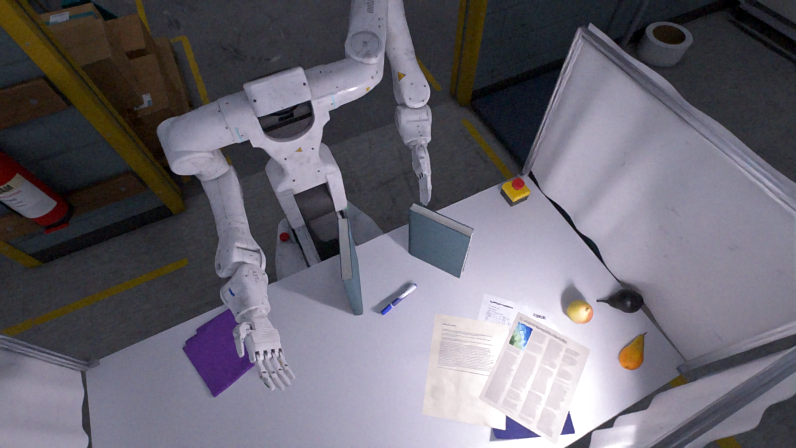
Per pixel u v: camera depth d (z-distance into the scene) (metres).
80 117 1.618
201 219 2.229
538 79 2.672
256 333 0.875
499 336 1.156
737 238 0.862
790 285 0.798
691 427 0.528
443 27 3.071
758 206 0.793
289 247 1.693
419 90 1.136
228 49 2.998
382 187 2.311
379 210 2.230
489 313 1.194
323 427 1.049
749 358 1.781
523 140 2.401
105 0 3.378
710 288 0.970
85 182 1.854
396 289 1.241
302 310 1.214
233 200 1.089
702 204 0.892
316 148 1.047
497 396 1.075
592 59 1.013
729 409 0.537
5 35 1.313
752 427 0.528
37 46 1.370
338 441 1.032
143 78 2.204
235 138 0.885
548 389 1.082
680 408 0.791
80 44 1.914
